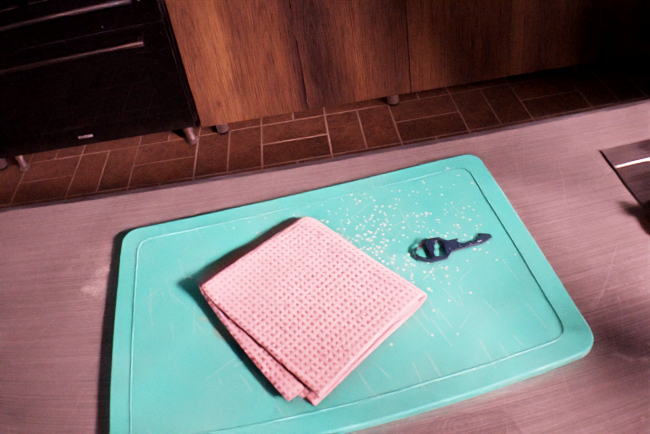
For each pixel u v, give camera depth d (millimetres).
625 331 423
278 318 455
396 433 379
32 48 1859
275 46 2042
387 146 2129
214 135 2302
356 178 627
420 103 2344
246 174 651
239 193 624
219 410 396
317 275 491
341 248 513
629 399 371
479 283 477
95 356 452
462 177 595
